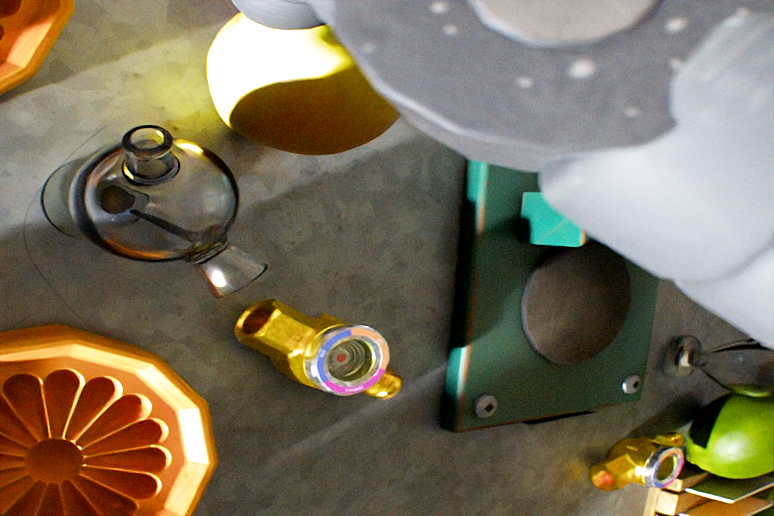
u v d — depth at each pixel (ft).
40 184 0.776
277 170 0.942
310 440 1.015
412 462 1.126
